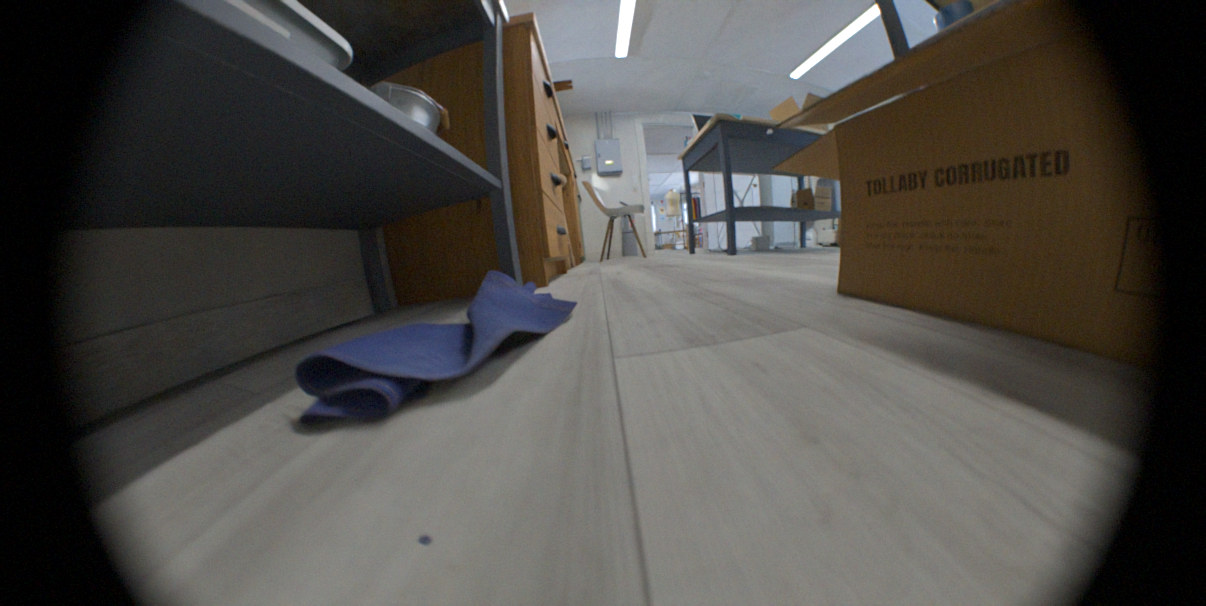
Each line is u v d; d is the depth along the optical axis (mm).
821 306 196
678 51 1562
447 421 95
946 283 102
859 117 148
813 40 1088
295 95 70
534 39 474
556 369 147
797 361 112
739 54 1497
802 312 189
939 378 57
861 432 55
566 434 88
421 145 212
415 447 76
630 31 1338
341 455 62
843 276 222
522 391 123
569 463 72
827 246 1889
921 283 126
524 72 459
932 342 83
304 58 54
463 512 51
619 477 65
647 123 2727
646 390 114
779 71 1615
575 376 136
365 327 334
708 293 321
